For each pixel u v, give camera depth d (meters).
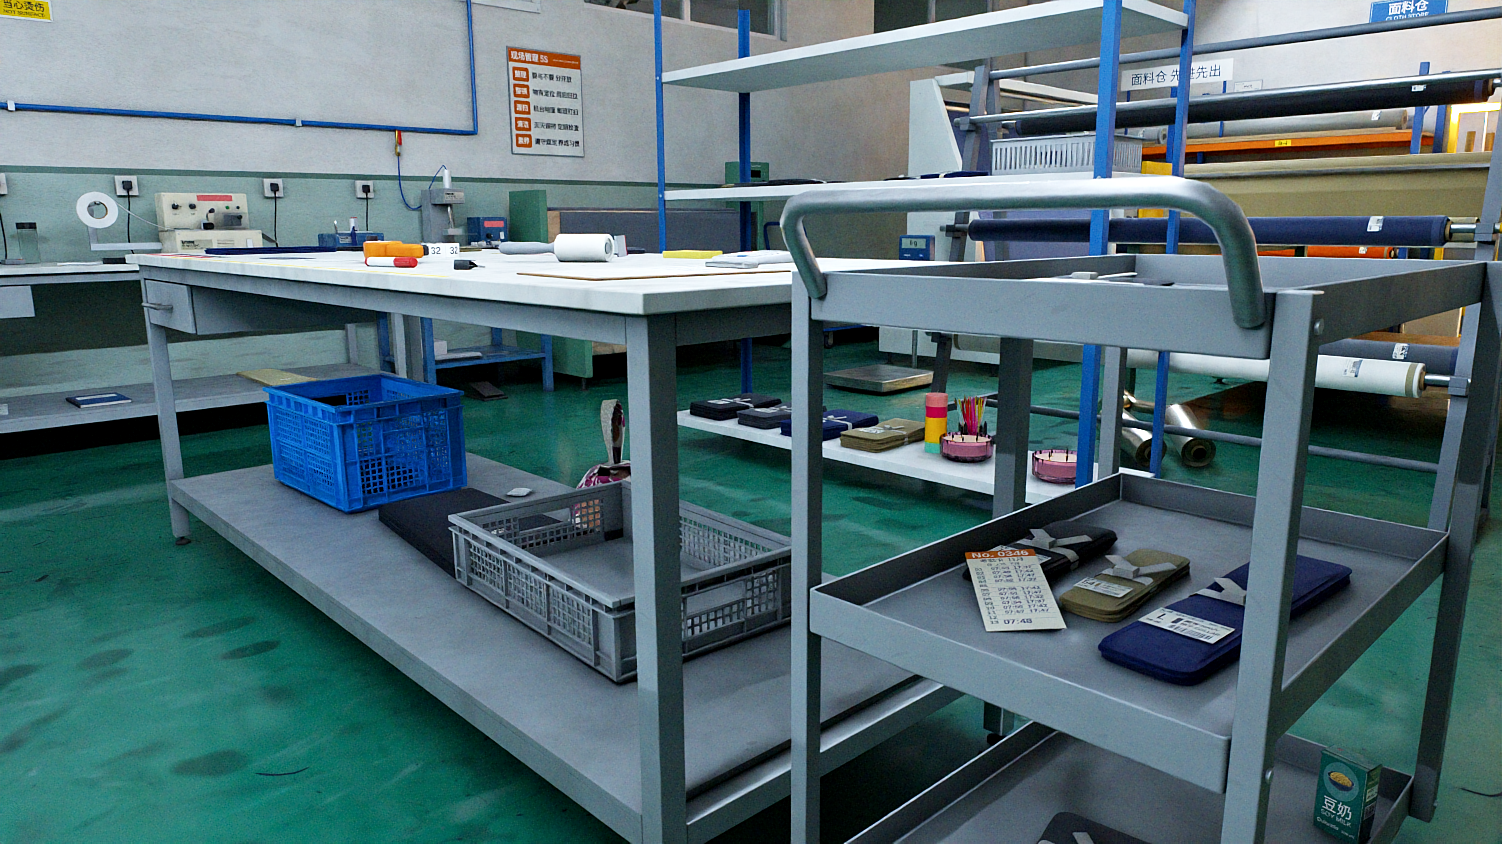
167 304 2.562
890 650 0.994
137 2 4.442
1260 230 2.907
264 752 1.733
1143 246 4.653
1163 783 1.378
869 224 8.174
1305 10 7.632
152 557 2.766
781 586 1.738
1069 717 0.851
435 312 1.422
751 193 3.535
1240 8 7.972
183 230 4.299
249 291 2.038
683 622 1.614
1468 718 1.816
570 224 5.715
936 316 0.895
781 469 3.714
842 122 7.778
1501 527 2.944
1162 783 1.378
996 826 1.284
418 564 2.110
